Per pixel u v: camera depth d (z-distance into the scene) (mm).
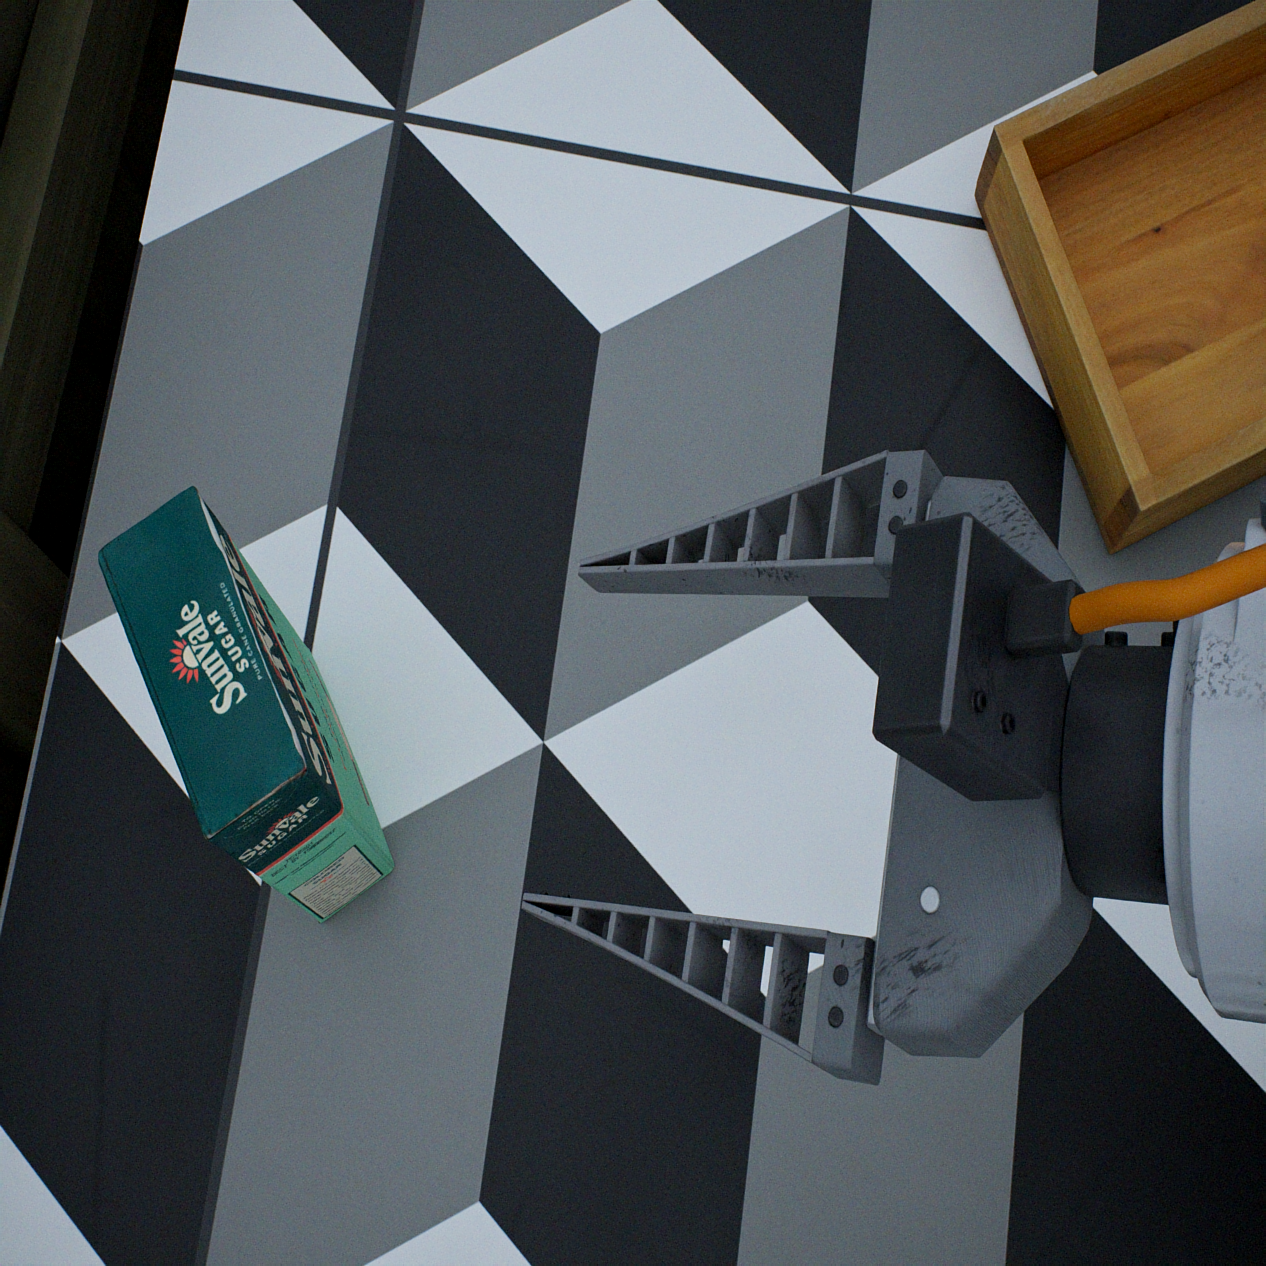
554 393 726
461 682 699
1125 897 405
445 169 751
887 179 745
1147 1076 657
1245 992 370
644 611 704
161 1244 651
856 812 683
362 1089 663
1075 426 697
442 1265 647
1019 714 366
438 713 696
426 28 767
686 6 767
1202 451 658
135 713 699
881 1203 649
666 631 701
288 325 736
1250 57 721
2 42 797
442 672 700
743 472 716
